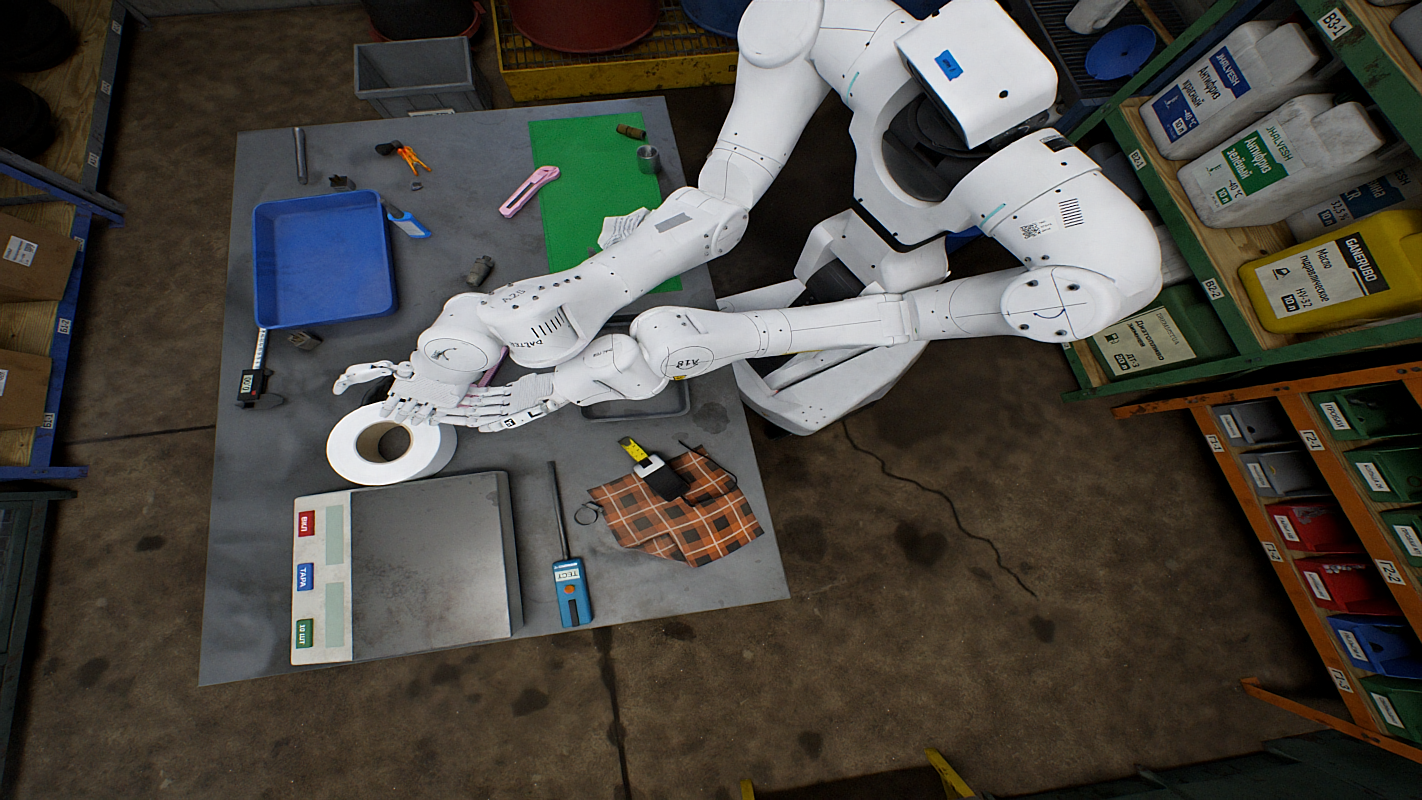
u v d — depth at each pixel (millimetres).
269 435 752
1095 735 1391
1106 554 1539
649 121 948
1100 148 1431
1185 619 1488
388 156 911
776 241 1851
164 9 2081
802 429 1302
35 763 1317
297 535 681
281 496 726
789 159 1965
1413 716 1156
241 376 765
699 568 709
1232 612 1497
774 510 1556
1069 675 1435
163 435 1584
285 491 728
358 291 823
